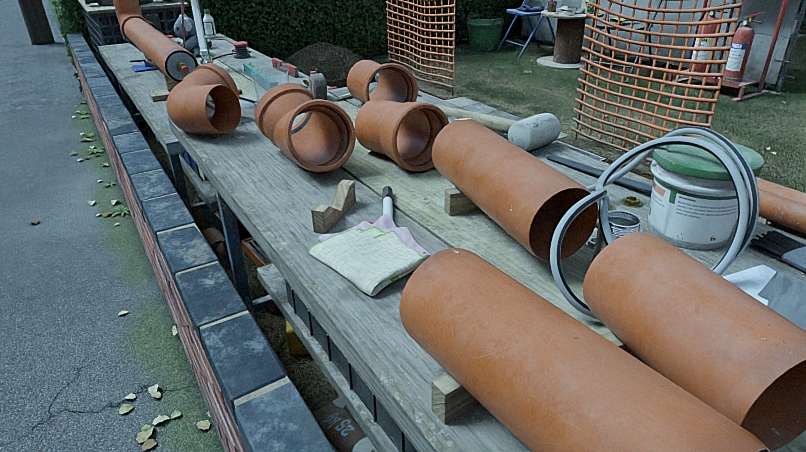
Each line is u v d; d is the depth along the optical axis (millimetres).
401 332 634
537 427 400
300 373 1660
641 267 522
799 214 2250
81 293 2059
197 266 1243
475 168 794
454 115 1297
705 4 4395
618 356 405
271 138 1090
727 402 419
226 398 939
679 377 463
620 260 541
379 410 1001
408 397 546
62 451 1427
